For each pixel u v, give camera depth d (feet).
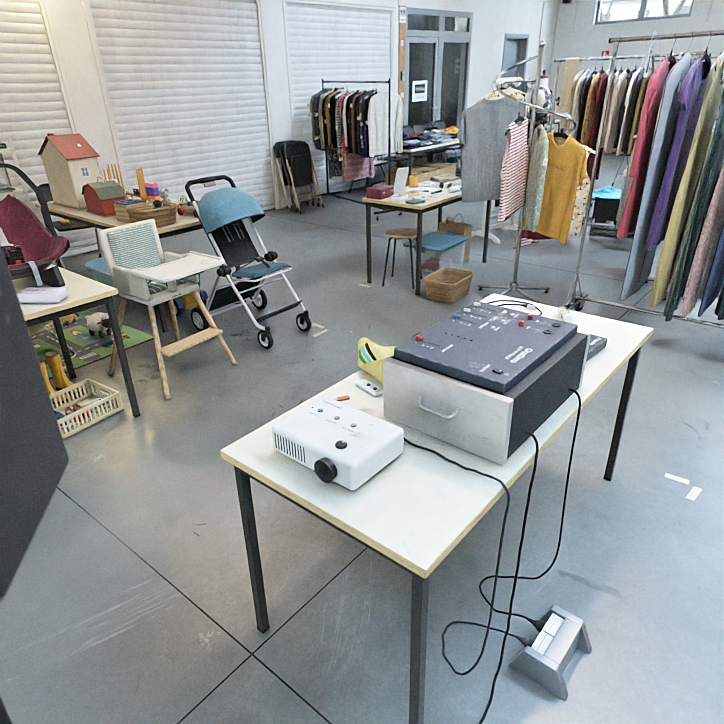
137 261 11.278
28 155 18.068
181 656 6.184
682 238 12.288
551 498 8.258
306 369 12.005
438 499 4.649
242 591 6.913
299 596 6.824
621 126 17.972
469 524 4.402
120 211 13.659
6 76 17.105
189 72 21.350
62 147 14.584
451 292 14.934
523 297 15.441
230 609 6.690
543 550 7.383
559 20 41.093
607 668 5.962
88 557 7.479
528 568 7.126
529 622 6.448
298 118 25.792
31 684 5.979
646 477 8.639
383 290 16.213
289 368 12.064
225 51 22.181
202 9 21.054
